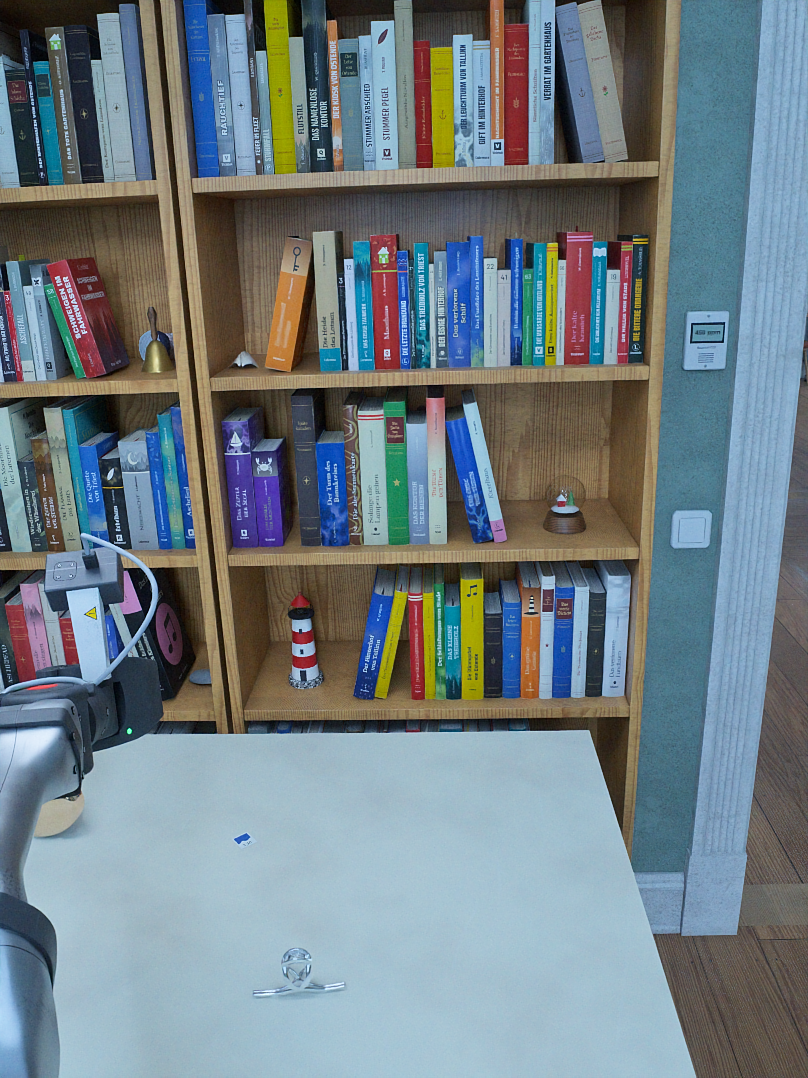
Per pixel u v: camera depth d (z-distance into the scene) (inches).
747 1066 71.52
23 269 57.97
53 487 62.12
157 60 51.65
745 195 64.74
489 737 61.00
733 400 68.80
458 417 60.49
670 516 73.19
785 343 67.62
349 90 53.11
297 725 68.18
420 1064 36.84
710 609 75.72
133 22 52.53
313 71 52.89
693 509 72.92
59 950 43.48
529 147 53.87
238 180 53.82
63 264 57.17
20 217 66.26
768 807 104.06
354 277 56.71
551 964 41.77
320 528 62.53
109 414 70.94
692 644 76.83
